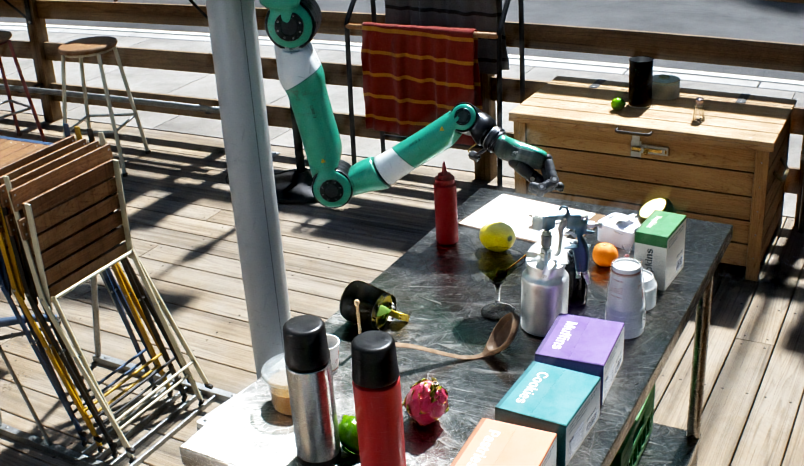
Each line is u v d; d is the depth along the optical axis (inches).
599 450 66.80
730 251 158.16
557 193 169.43
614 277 78.28
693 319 148.00
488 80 193.87
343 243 179.79
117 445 127.13
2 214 116.09
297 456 67.45
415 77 185.65
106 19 237.81
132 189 210.85
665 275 85.64
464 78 180.61
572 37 183.07
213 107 219.68
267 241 104.62
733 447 119.68
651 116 160.66
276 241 105.51
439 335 81.91
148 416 132.13
